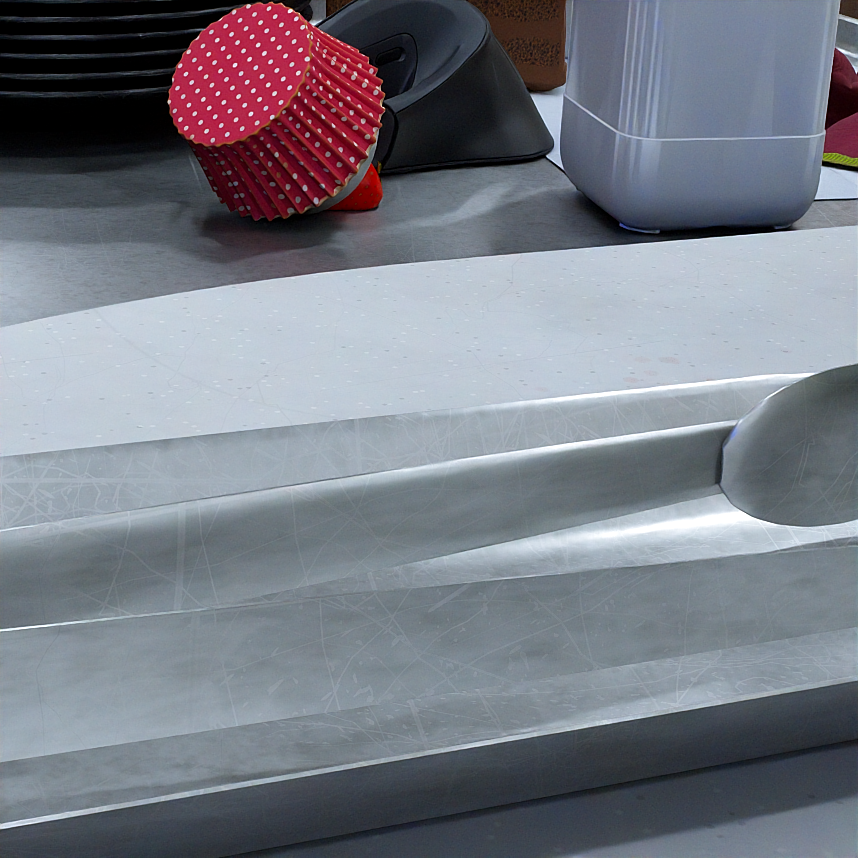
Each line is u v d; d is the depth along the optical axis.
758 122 0.677
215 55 0.668
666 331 0.435
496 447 0.330
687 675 0.287
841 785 0.263
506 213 0.709
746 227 0.697
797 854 0.248
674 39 0.658
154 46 0.756
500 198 0.727
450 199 0.723
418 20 0.763
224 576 0.285
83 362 0.402
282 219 0.690
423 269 0.470
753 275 0.476
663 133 0.670
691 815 0.255
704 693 0.282
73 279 0.617
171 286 0.615
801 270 0.482
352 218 0.694
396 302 0.446
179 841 0.229
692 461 0.317
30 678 0.248
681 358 0.419
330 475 0.319
